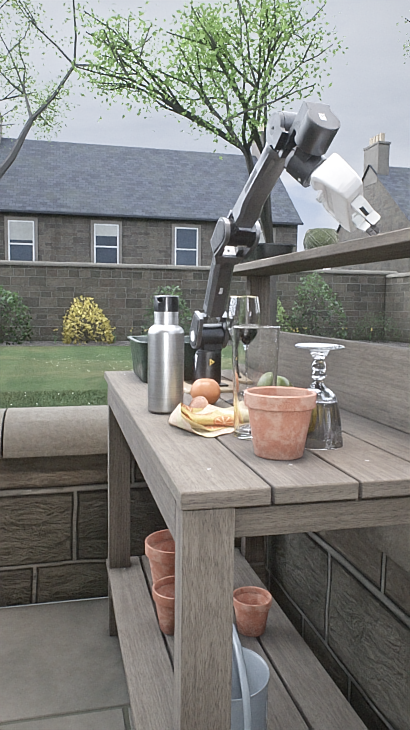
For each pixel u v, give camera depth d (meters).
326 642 1.561
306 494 0.691
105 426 2.028
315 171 0.932
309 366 1.351
